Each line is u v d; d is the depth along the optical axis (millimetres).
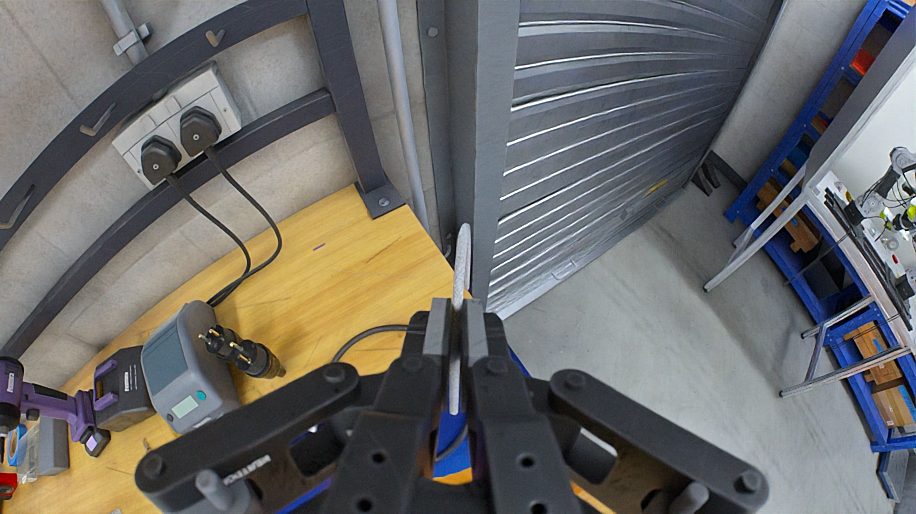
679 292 1360
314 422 54
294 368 336
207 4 162
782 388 1023
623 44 486
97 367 244
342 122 351
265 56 255
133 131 173
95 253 208
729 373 1119
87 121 121
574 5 363
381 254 420
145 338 338
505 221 780
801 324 1200
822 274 1067
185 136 209
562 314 1321
